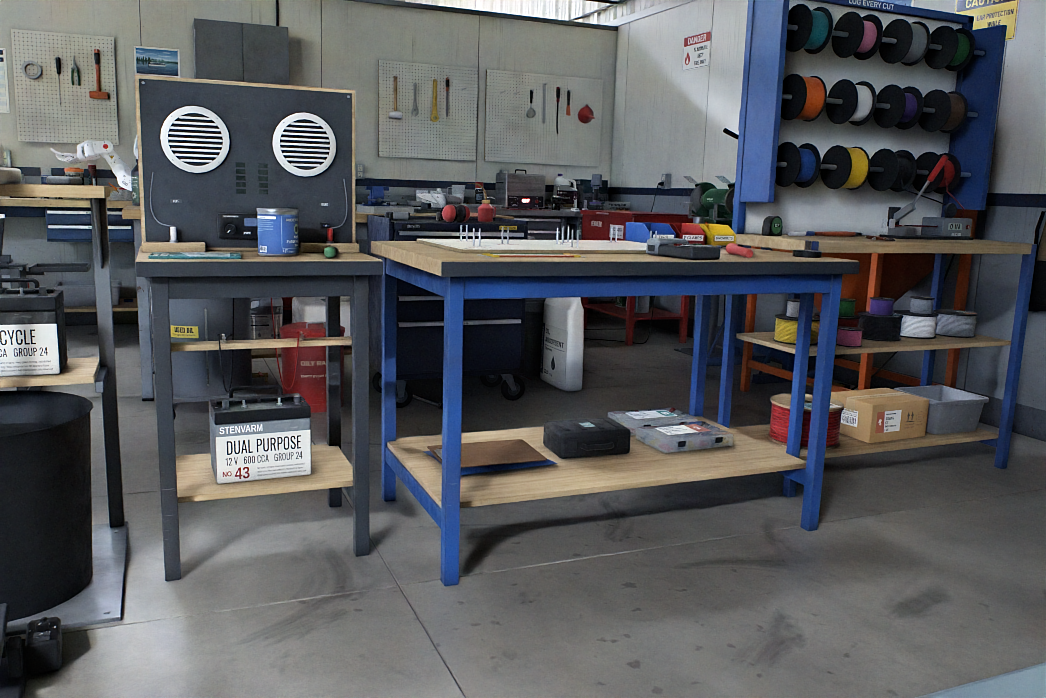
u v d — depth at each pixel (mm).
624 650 1992
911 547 2643
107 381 2493
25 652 1792
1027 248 3296
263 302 4563
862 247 2980
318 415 3954
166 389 2172
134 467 3150
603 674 1889
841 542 2666
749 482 3209
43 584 2041
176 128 2301
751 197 3180
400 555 2471
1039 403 3915
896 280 4104
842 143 3409
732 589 2322
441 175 6977
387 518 2746
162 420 2181
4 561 1966
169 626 2029
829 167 3256
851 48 3172
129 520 2656
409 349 4027
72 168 5801
